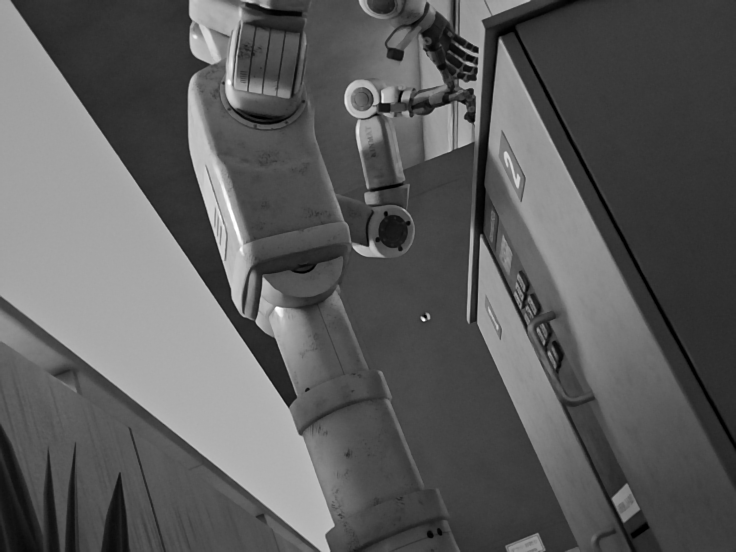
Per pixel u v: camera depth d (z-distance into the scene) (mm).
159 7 3121
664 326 865
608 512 1302
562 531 2978
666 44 953
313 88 3823
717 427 833
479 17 2830
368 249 1563
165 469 1967
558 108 941
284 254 1187
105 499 1488
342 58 3717
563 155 926
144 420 2099
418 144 4544
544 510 3002
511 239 1238
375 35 3665
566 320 1125
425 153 4608
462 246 3302
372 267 3311
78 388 1712
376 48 3741
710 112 926
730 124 920
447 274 3275
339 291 1257
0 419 1190
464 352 3184
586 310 1030
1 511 625
